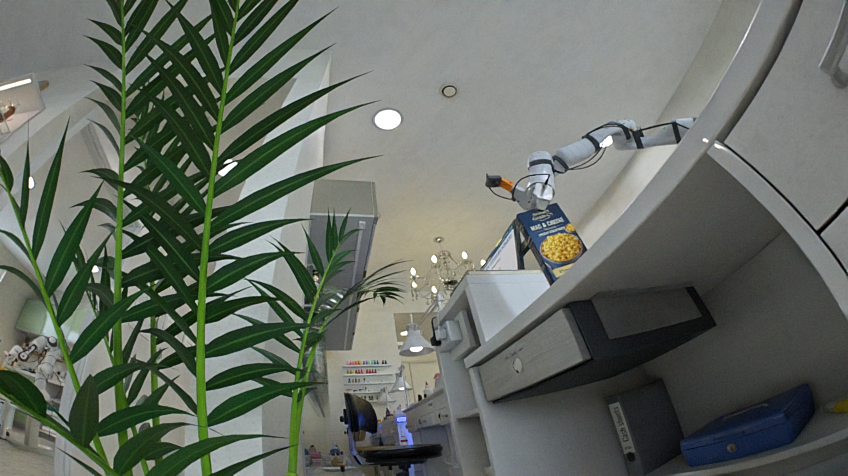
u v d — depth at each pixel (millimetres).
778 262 408
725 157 199
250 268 232
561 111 2573
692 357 580
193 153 219
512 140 2801
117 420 146
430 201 3332
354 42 1954
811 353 285
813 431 159
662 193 268
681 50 2012
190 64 201
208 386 191
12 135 772
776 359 362
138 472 1194
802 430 190
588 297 435
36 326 2587
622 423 546
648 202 286
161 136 248
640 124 2720
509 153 2922
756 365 405
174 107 253
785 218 146
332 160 2776
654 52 2061
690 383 561
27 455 744
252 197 239
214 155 212
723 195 275
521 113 2571
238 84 211
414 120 2546
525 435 563
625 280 409
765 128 156
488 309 843
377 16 1815
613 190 3362
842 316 239
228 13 185
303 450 816
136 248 225
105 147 1379
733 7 1426
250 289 572
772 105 145
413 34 1951
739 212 312
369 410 1497
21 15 915
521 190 845
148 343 1890
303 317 434
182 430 2059
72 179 1996
